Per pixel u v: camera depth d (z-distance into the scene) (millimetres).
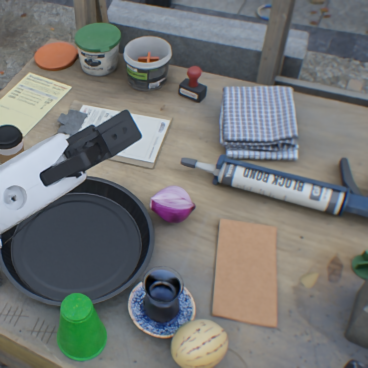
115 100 1257
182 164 1053
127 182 1073
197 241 953
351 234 921
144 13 1589
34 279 942
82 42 1282
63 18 2984
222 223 959
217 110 1185
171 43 1540
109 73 1328
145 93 1260
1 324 892
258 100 1090
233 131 1050
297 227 946
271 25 1177
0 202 426
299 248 916
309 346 798
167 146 1128
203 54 1513
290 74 1415
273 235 933
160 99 1237
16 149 1065
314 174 1023
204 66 1553
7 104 1298
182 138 1139
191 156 1099
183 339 763
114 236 982
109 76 1324
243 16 2762
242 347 811
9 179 429
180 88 1219
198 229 971
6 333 879
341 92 1311
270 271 886
